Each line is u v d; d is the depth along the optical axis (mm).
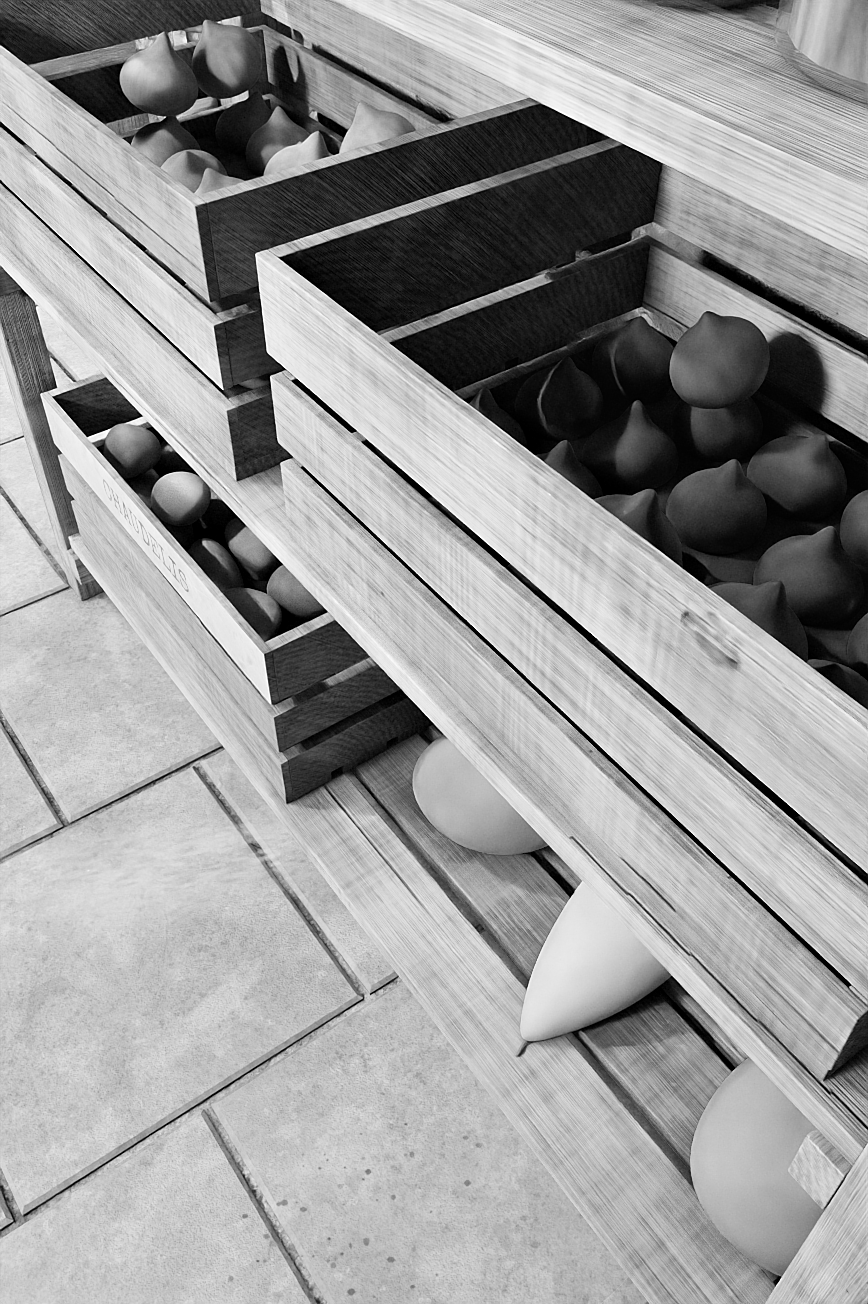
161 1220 930
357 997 1063
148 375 885
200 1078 1010
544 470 502
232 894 1138
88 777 1239
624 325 850
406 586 660
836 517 715
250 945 1099
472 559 582
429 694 681
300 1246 915
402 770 1114
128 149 736
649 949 582
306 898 1133
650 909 580
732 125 330
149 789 1228
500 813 968
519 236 730
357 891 1021
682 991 952
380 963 1084
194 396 820
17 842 1182
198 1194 943
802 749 432
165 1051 1027
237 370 766
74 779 1238
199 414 827
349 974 1084
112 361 934
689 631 458
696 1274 805
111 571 1287
